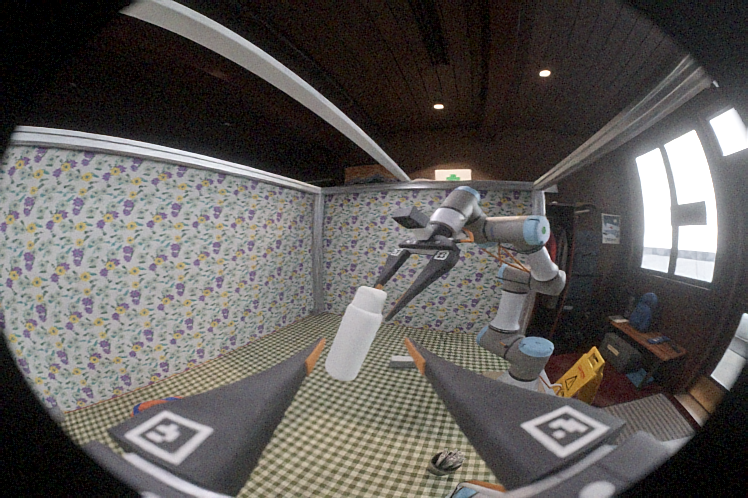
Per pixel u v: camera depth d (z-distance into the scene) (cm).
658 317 79.6
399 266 35.8
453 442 24.8
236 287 63.3
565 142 168.7
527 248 32.6
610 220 158.7
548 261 34.6
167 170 36.8
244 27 45.6
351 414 35.8
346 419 33.8
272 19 45.0
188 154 38.8
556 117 141.0
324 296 107.8
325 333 82.7
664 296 79.4
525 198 71.6
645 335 78.0
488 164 207.8
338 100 163.6
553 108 127.2
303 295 98.4
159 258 38.3
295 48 76.4
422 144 231.5
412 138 234.9
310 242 102.1
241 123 186.3
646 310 87.9
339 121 34.8
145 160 29.8
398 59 100.7
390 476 16.0
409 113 189.8
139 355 26.9
